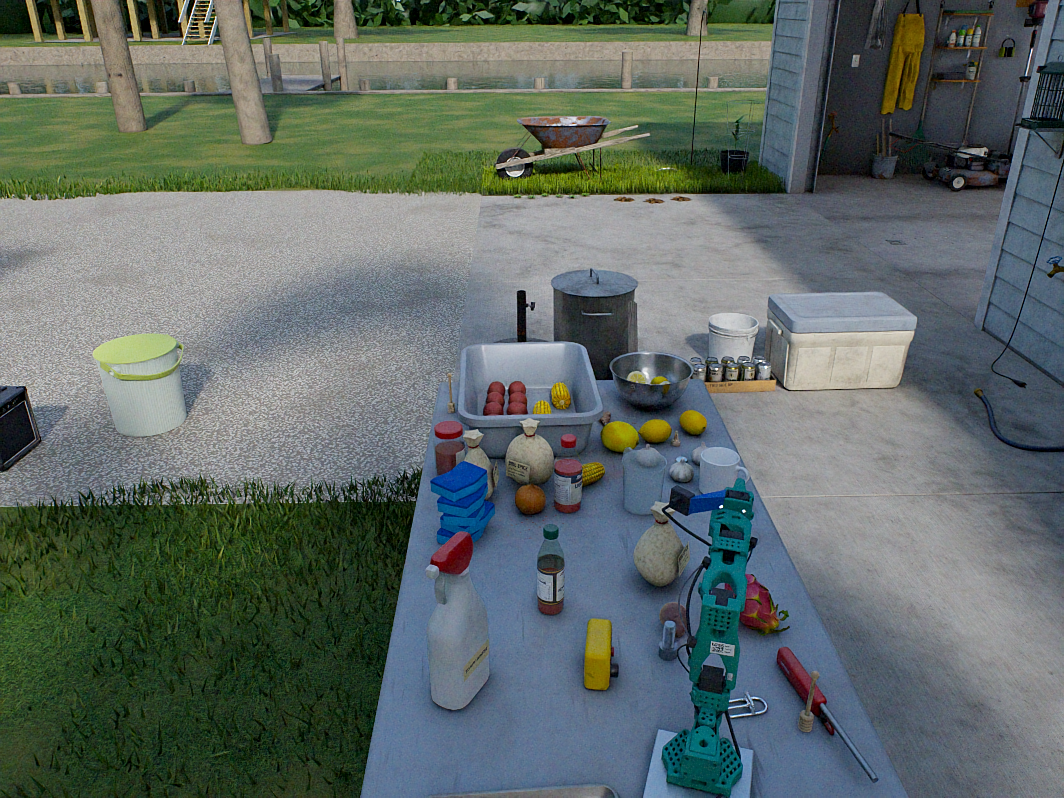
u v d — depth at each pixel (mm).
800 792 1147
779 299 4128
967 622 2551
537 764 1192
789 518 3068
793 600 1515
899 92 8639
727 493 1309
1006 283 4548
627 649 1403
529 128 8150
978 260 6066
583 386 2148
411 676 1349
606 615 1481
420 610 1495
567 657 1387
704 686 1153
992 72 8614
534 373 2319
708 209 7550
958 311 5081
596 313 3117
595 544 1674
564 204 7753
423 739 1234
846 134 8855
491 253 6272
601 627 1342
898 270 5848
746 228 6924
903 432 3669
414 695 1312
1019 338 4428
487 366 2307
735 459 1828
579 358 2260
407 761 1198
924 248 6360
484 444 1954
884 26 8317
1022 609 2603
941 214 7358
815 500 3177
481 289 5497
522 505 1745
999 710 2233
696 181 8194
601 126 8130
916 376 4211
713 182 8142
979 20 8397
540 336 4729
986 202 7789
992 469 3378
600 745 1222
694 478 1902
